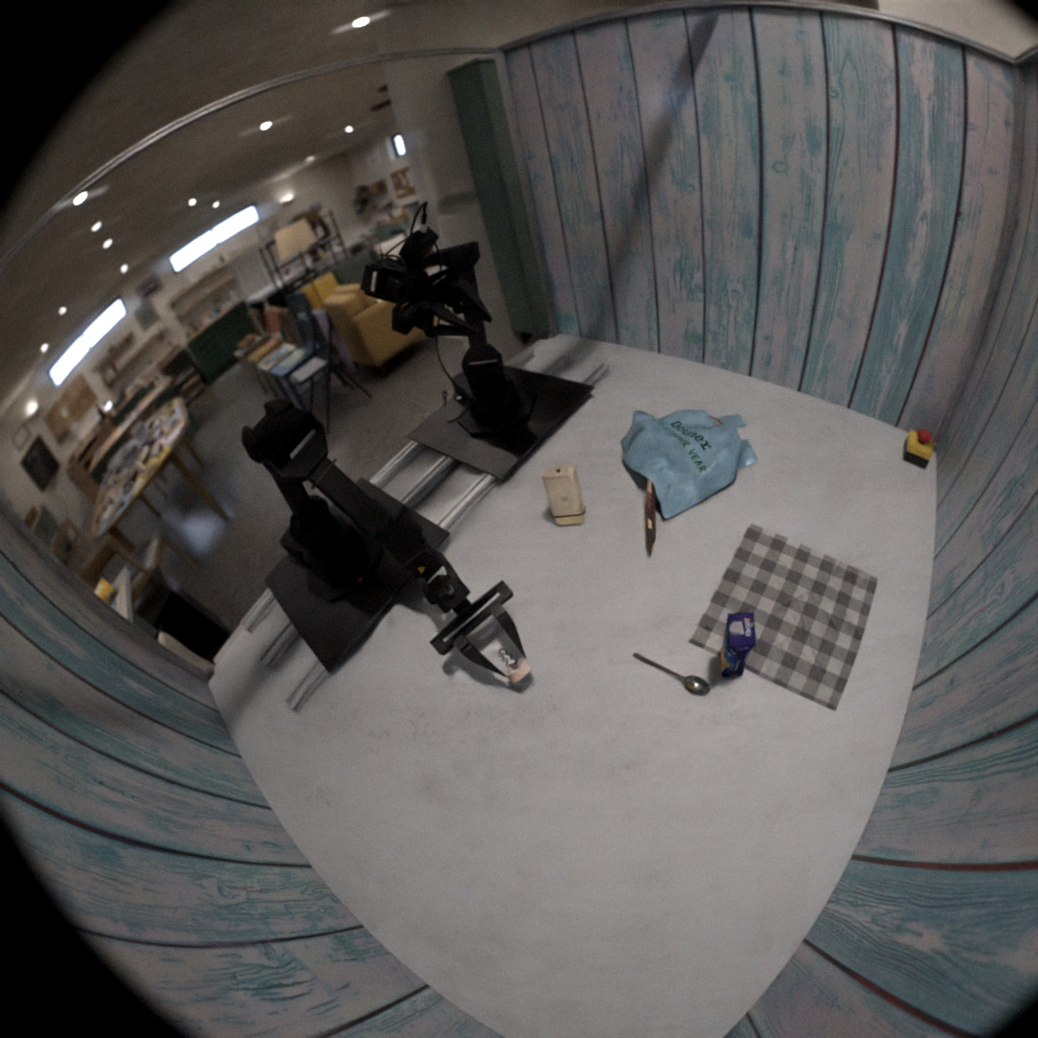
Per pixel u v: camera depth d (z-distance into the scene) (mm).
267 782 531
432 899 415
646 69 568
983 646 355
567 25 508
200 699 587
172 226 2478
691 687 606
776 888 380
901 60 266
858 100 403
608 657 662
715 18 389
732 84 519
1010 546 365
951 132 326
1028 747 183
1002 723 244
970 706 325
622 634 685
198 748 446
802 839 421
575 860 456
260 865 328
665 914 385
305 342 2914
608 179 867
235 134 1382
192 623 1294
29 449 1868
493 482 941
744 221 781
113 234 1211
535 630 710
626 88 631
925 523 717
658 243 952
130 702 342
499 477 913
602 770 544
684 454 829
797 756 506
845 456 869
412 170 1221
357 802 521
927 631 563
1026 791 152
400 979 284
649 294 1093
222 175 2116
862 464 846
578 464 957
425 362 3093
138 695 378
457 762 569
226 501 2417
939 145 368
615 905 403
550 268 1202
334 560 739
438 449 1012
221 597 1819
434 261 671
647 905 398
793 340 942
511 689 645
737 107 561
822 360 930
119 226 1193
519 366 1272
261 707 638
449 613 751
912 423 869
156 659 520
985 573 420
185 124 221
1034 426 346
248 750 572
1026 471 358
